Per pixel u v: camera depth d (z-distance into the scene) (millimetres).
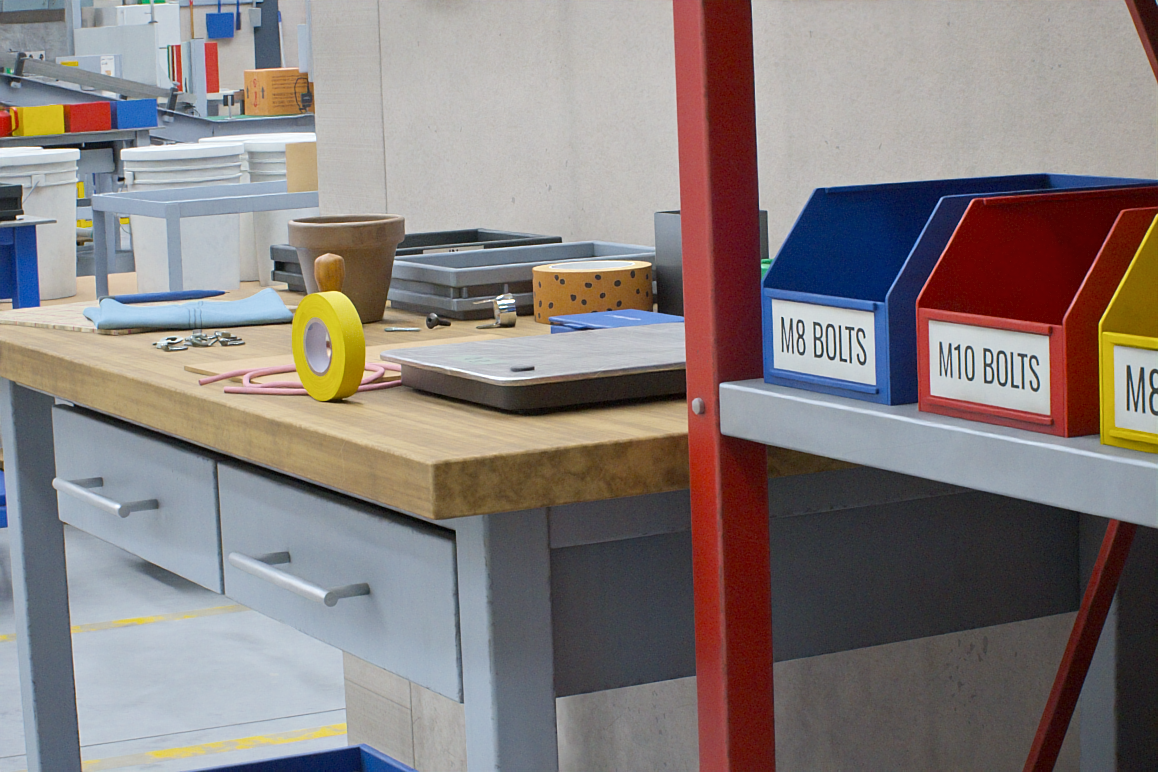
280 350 2553
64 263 7248
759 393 1853
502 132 3350
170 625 5700
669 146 3003
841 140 2708
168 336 2655
